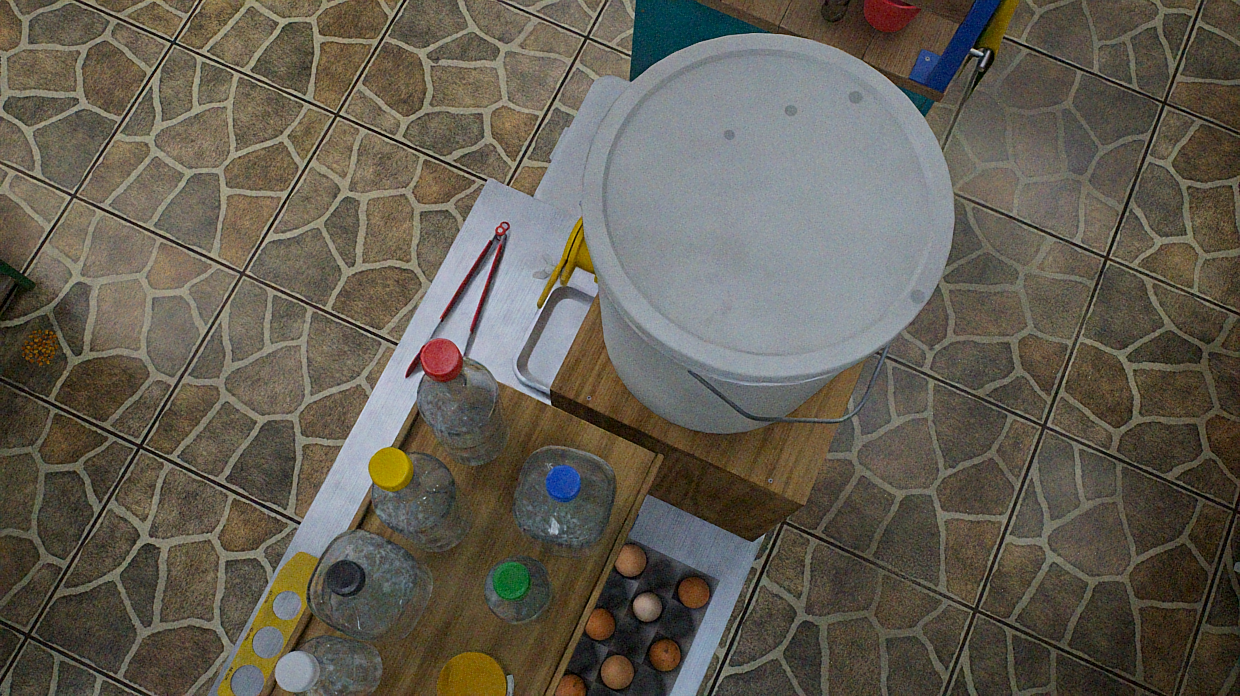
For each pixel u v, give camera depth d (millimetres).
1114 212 2688
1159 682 2404
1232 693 2401
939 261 934
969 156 2718
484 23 2784
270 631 1559
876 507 2489
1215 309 2629
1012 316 2613
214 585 2413
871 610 2430
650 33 2070
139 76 2725
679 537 1606
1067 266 2649
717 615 1578
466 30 2777
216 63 2739
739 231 942
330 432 2506
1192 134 2747
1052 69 2785
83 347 2544
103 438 2491
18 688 2349
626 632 1566
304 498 2466
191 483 2469
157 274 2594
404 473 860
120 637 2380
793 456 1249
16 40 2743
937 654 2409
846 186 955
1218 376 2586
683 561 1597
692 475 1352
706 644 1568
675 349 911
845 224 945
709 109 971
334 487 1614
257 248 2616
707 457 1246
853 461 2515
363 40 2764
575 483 962
